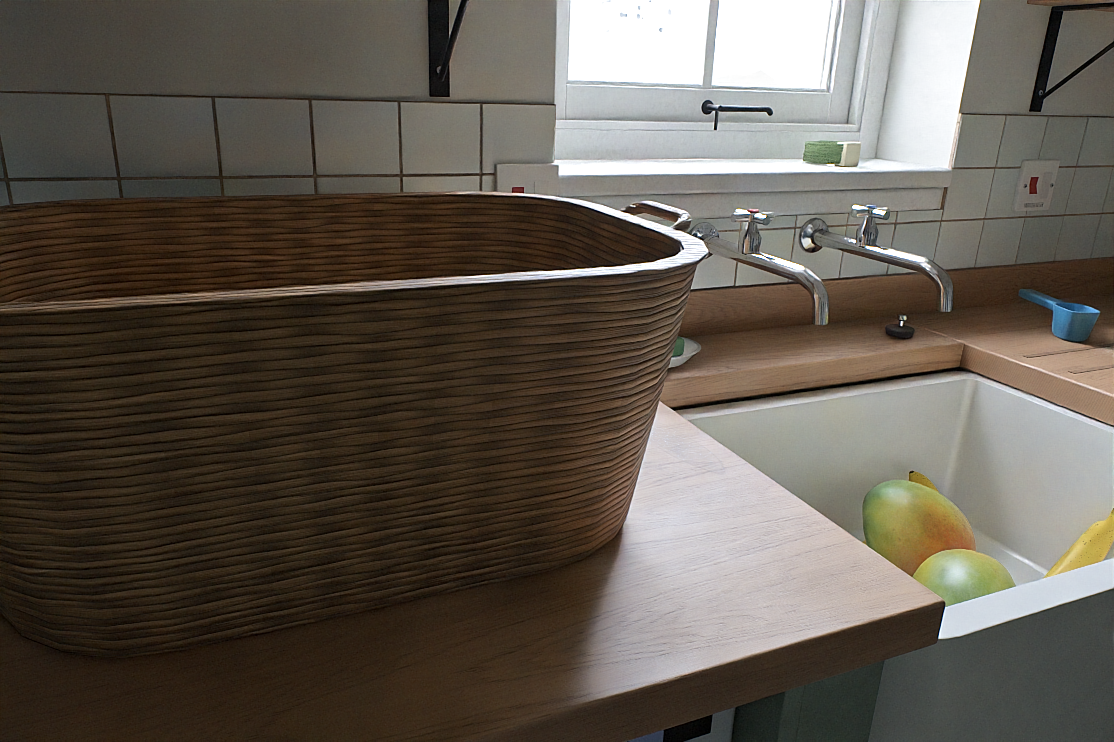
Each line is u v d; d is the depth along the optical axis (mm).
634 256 707
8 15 788
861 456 1172
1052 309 1298
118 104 840
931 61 1338
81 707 477
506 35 981
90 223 716
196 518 484
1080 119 1405
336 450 501
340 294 452
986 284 1432
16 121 810
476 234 856
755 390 1100
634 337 558
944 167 1336
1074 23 1340
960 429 1236
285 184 928
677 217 714
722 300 1215
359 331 473
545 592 598
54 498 451
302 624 551
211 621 520
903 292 1358
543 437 560
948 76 1311
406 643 540
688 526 695
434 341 495
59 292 704
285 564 523
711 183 1144
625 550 656
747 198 1174
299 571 529
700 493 751
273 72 894
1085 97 1404
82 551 470
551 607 582
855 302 1323
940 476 1256
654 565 637
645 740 619
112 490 457
